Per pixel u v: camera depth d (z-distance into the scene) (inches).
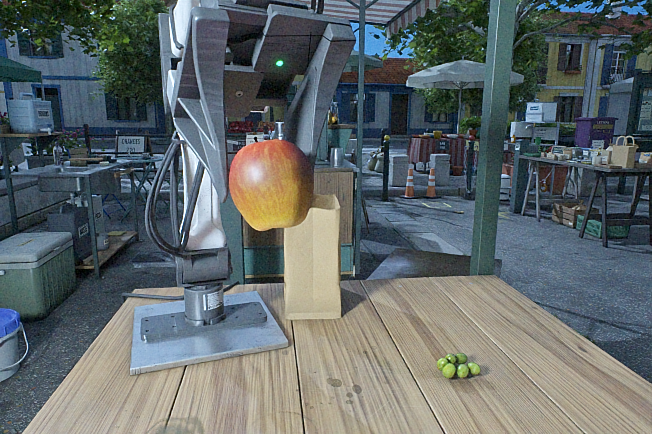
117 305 117.73
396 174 291.13
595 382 24.53
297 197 11.97
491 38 37.86
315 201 36.52
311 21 12.06
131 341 28.59
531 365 26.13
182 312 30.88
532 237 188.00
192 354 26.21
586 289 131.07
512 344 28.53
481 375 25.07
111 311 114.10
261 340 27.89
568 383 24.40
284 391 23.46
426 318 32.12
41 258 108.54
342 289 37.42
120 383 24.11
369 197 280.12
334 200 36.79
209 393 23.27
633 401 22.93
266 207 11.84
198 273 27.52
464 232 195.44
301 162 12.13
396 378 24.70
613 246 175.61
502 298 35.81
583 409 22.25
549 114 239.01
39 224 205.30
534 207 251.76
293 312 31.87
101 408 22.06
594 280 138.44
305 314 31.92
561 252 167.17
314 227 30.98
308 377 24.73
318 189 105.27
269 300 35.08
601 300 123.23
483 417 21.56
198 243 26.89
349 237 108.62
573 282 136.59
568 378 24.87
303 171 12.11
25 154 567.91
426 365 26.02
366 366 25.87
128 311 32.97
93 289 128.50
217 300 29.26
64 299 120.40
